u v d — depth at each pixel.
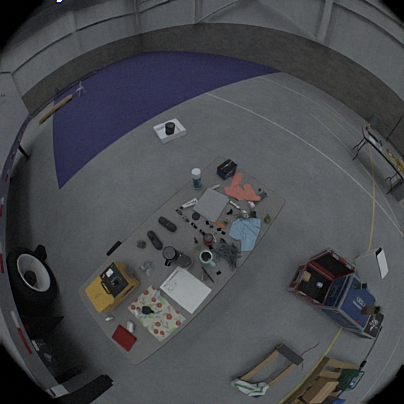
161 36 8.418
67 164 2.388
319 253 1.316
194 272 0.940
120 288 0.711
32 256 1.019
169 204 1.187
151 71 5.415
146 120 3.022
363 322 0.770
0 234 0.513
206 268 0.957
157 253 0.992
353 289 1.020
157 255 0.985
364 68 2.856
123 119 3.105
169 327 0.736
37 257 1.123
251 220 1.124
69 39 4.097
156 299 0.826
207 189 1.247
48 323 0.627
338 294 1.118
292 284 1.423
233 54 7.123
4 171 0.880
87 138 2.802
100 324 0.662
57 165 2.387
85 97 4.531
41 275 1.067
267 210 1.184
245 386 0.741
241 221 1.121
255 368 0.902
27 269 0.876
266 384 0.750
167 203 1.190
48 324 0.626
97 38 6.274
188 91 3.827
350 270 1.105
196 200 1.209
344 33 2.266
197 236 1.068
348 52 2.938
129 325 0.697
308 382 0.643
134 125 2.938
